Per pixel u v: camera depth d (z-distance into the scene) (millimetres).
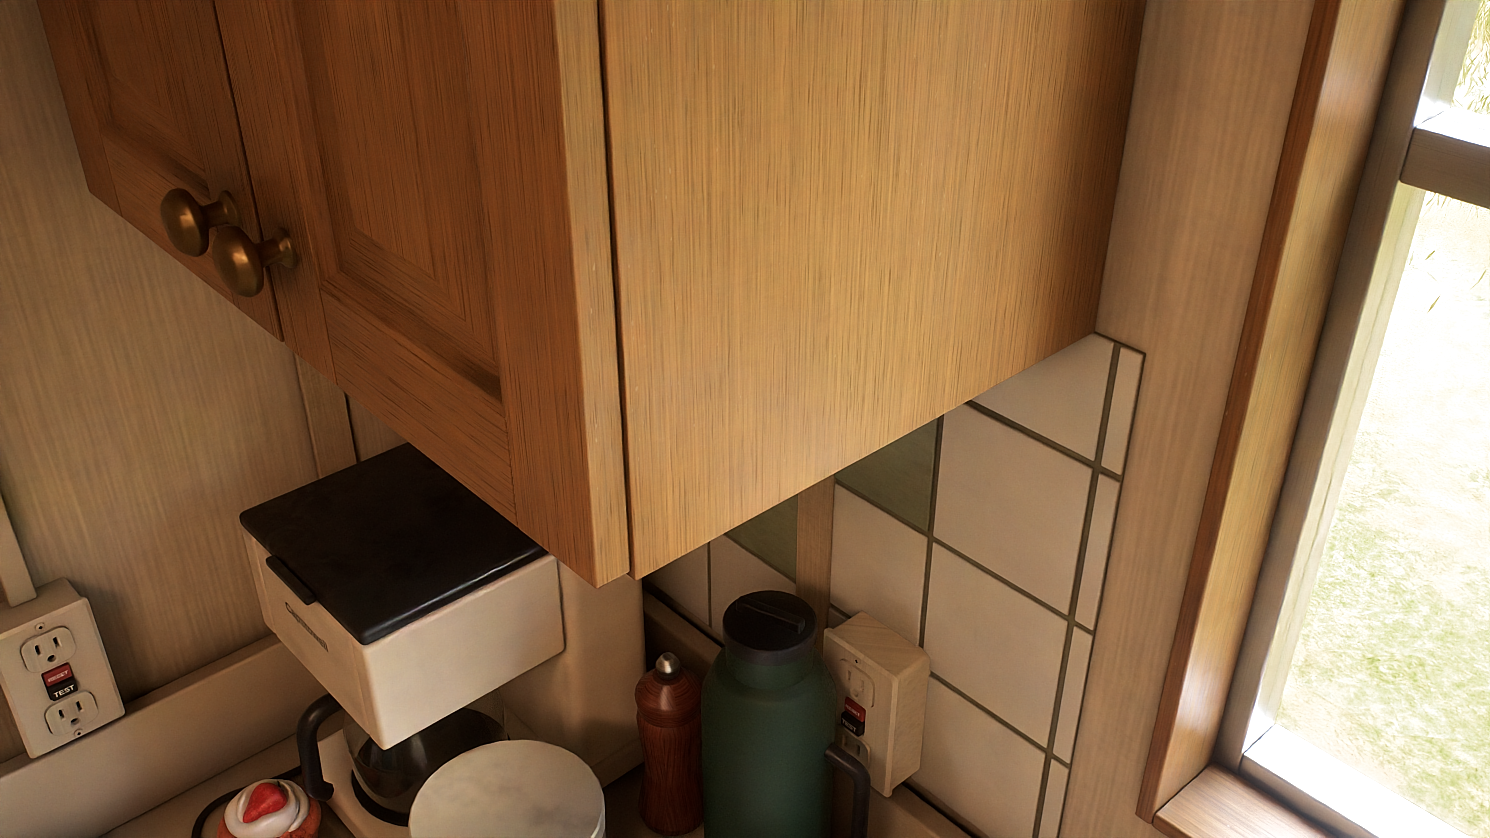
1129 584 780
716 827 959
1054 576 817
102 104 802
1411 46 615
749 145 499
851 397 605
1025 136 614
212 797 1125
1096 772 860
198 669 1108
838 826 1058
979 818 962
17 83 854
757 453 576
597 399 502
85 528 1005
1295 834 812
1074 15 603
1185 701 784
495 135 474
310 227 629
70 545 1002
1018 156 617
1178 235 672
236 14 600
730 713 895
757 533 1040
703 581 1128
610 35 437
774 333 552
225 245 630
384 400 636
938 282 614
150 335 979
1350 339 690
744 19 473
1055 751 876
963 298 633
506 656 980
